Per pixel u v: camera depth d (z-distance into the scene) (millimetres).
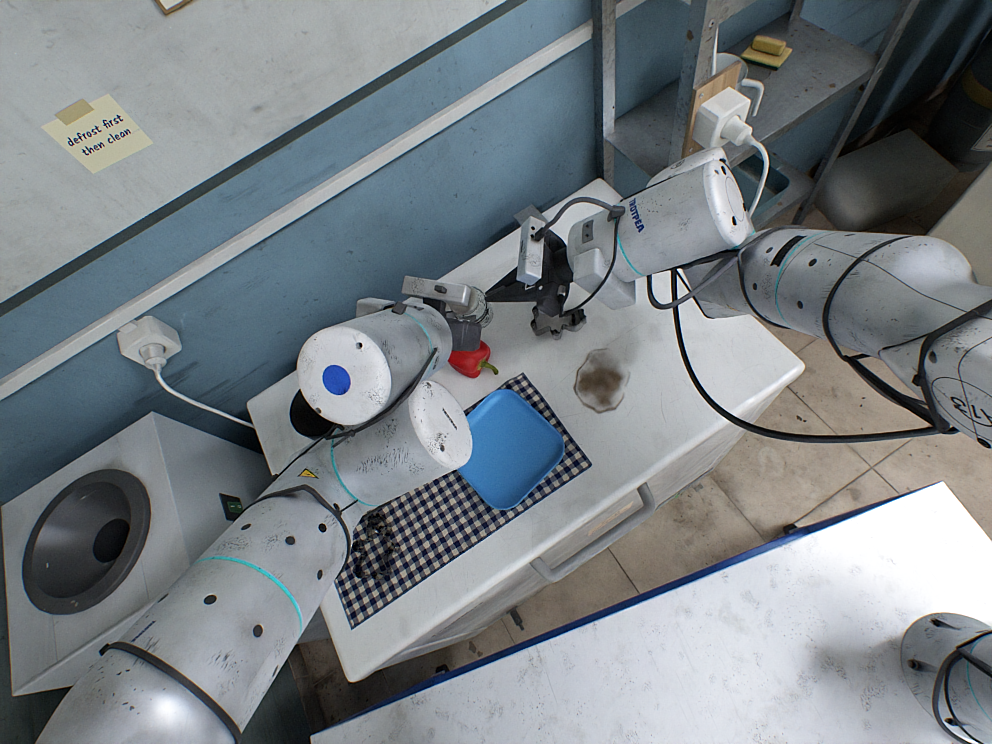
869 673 733
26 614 800
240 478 1060
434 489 873
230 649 324
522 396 912
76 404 943
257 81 700
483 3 785
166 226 784
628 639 813
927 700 696
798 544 820
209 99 686
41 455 989
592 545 800
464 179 1034
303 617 390
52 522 856
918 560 778
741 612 797
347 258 1026
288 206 860
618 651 809
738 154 1018
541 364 934
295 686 1493
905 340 365
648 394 868
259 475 1141
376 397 461
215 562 371
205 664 309
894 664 732
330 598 832
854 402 1595
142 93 642
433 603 796
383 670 1547
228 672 316
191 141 713
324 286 1050
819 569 800
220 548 387
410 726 824
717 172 523
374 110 821
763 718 736
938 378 334
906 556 783
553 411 890
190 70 650
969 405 325
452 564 815
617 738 761
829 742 710
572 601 1521
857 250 416
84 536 878
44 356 827
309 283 1023
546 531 807
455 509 850
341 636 803
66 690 924
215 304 940
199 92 674
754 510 1524
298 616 383
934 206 1822
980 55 1616
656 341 906
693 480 1443
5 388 827
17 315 765
